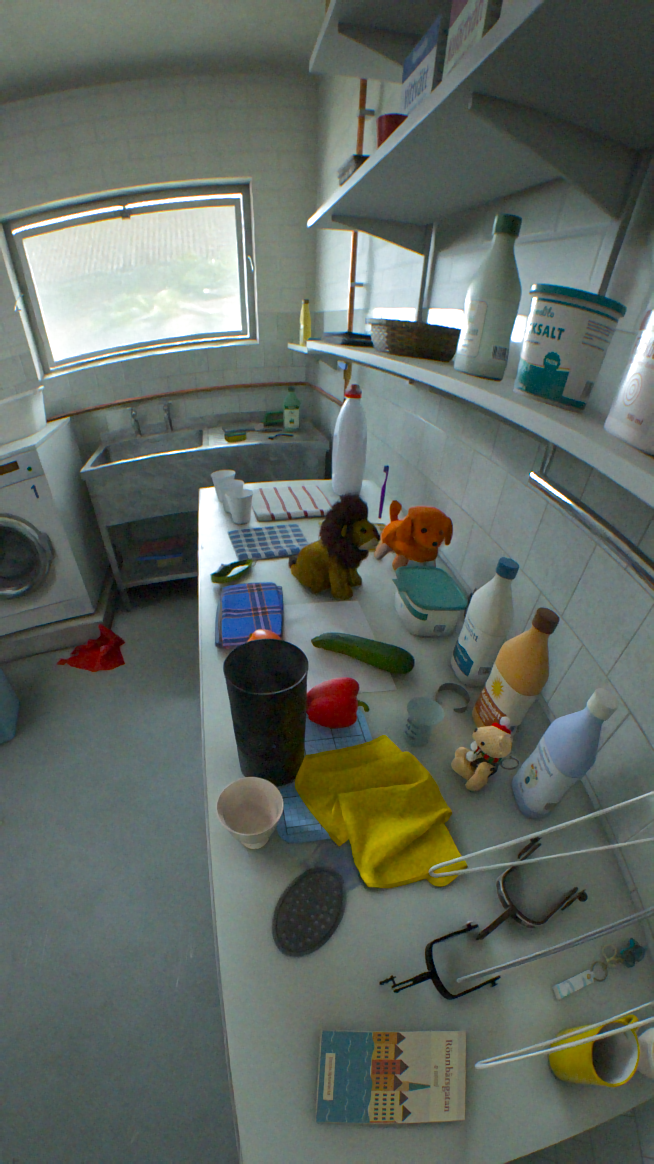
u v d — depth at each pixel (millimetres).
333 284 1022
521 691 570
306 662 496
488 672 715
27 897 1511
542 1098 431
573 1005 484
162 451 1867
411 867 583
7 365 1273
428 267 535
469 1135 419
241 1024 495
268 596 862
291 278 1159
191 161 674
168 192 797
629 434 227
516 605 741
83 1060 1239
